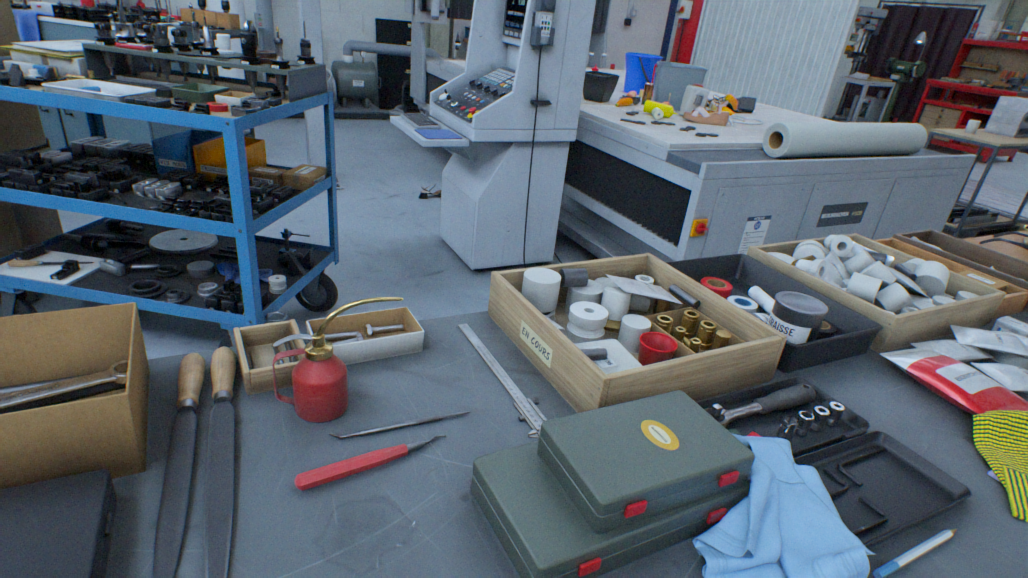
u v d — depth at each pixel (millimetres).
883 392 889
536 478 592
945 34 8778
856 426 795
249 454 644
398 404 746
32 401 662
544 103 2762
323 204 3887
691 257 2732
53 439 550
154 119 1704
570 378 769
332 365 688
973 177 6936
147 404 692
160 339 2319
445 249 3418
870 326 984
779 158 2903
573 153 3545
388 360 831
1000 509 688
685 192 2758
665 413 645
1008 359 999
